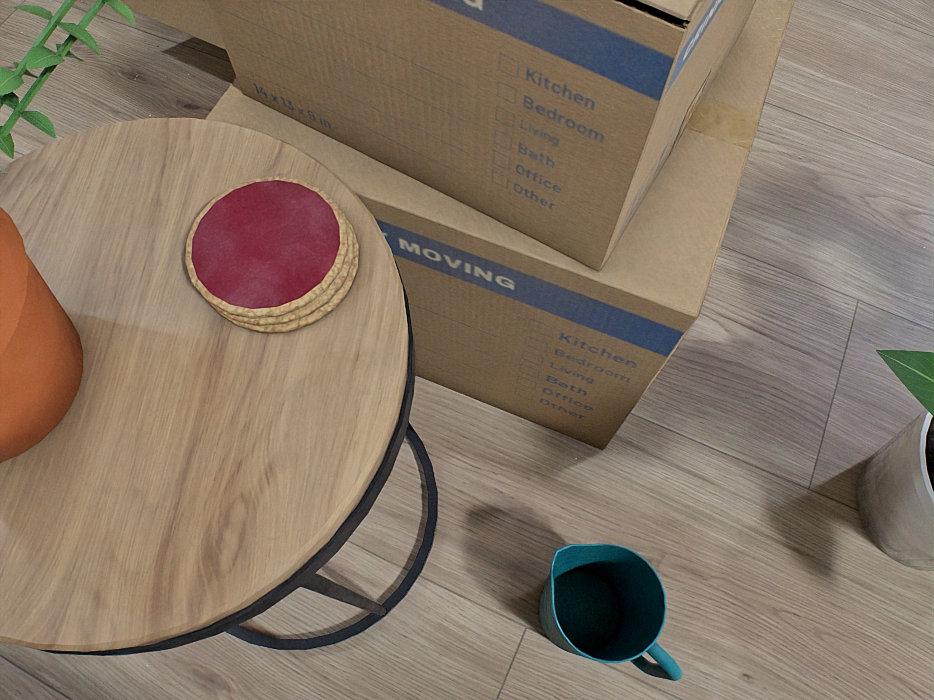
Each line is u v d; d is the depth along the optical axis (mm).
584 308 601
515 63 414
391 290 412
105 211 432
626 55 365
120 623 339
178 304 407
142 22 1203
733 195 586
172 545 354
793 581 847
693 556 858
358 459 373
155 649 360
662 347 605
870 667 808
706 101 626
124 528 357
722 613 832
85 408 382
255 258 402
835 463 905
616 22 351
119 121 1115
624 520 875
